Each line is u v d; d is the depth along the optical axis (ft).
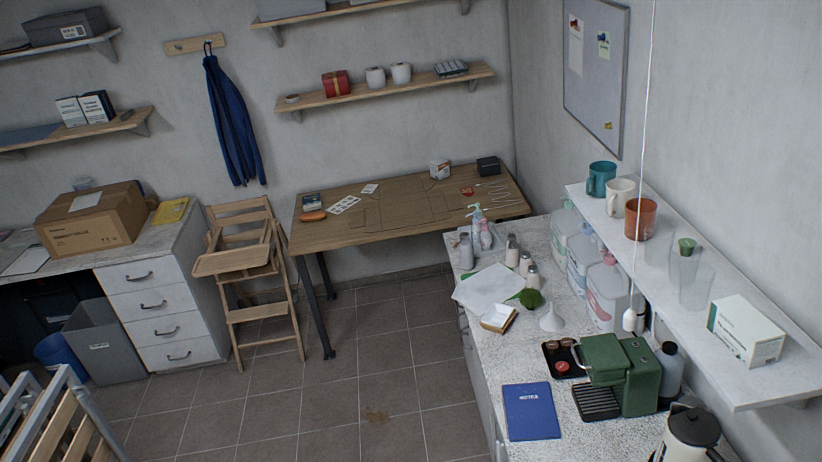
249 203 10.437
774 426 4.190
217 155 10.676
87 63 9.554
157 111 10.116
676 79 4.713
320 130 10.653
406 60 10.154
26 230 10.812
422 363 10.325
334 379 10.295
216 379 10.737
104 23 9.060
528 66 9.200
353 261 12.276
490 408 7.132
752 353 3.395
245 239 10.825
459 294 7.249
